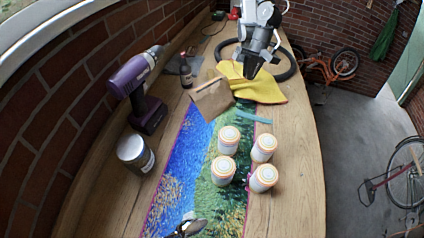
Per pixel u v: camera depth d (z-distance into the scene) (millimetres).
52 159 234
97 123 377
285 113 500
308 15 1397
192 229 277
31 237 128
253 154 383
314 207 299
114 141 428
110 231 268
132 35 455
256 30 445
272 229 280
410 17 732
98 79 358
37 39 138
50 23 152
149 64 367
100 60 351
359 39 1334
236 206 322
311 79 1983
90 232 256
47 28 149
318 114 1617
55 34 169
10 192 117
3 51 112
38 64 184
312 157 391
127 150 310
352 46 1437
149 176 371
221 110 494
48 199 207
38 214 169
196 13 1015
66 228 222
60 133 258
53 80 226
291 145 421
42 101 207
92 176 338
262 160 372
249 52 463
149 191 345
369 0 924
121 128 457
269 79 556
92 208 299
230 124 475
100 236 255
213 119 484
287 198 325
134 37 468
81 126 320
